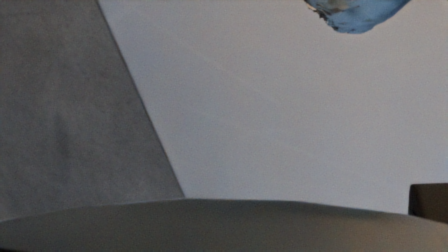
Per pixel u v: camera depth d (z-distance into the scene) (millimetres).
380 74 276
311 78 287
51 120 1803
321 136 297
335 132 294
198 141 322
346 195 305
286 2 277
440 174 285
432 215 89
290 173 311
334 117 291
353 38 274
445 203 91
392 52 270
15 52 1750
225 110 309
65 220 60
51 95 1767
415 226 61
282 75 292
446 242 59
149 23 304
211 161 324
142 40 309
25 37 1719
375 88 279
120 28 311
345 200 306
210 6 290
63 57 1702
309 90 290
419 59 268
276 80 294
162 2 298
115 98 1698
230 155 318
